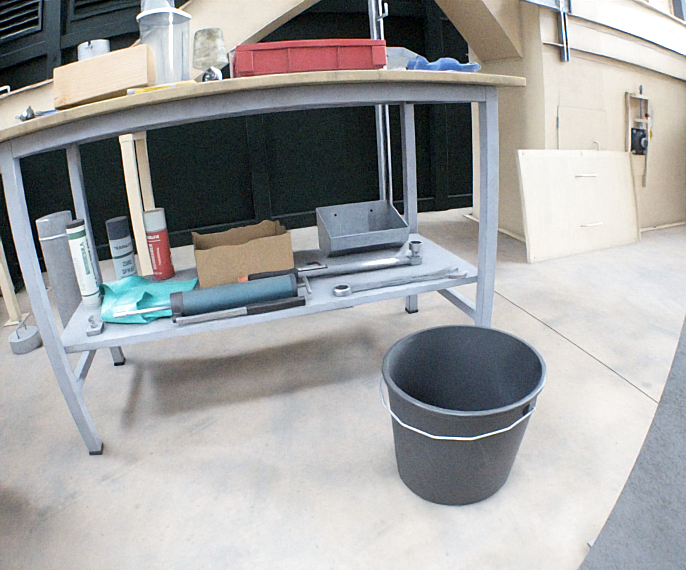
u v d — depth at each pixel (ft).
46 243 4.439
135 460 3.028
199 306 3.120
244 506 2.645
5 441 3.034
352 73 2.525
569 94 6.507
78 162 3.632
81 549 2.119
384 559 2.203
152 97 2.233
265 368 4.314
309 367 4.296
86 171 7.740
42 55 6.446
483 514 2.438
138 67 2.285
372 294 3.406
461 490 2.454
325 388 3.947
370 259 4.173
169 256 4.016
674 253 6.633
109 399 3.806
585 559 1.683
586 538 2.066
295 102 2.647
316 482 2.857
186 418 3.568
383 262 3.871
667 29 6.689
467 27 7.076
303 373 4.200
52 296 6.553
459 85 2.907
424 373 3.106
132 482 2.794
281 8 5.421
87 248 3.317
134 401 3.791
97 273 4.029
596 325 4.557
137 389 3.983
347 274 3.841
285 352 4.593
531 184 6.488
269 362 4.419
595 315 4.785
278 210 9.262
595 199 6.915
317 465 3.020
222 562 2.189
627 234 7.238
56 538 2.156
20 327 5.400
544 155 6.519
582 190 6.808
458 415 2.145
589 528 2.132
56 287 4.648
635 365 3.701
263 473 2.952
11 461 2.802
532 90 6.630
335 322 5.179
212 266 3.675
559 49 6.146
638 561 1.314
